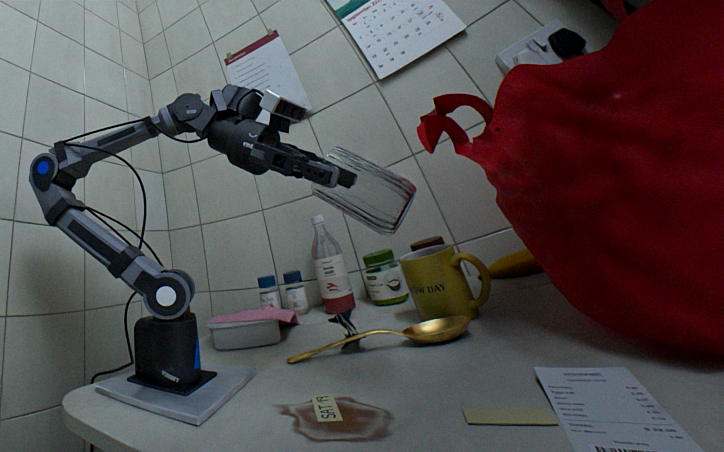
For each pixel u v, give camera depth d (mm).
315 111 646
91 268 585
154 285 300
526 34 285
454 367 99
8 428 272
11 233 530
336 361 187
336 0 701
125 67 1155
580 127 88
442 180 340
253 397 171
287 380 184
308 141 626
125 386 227
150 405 182
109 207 729
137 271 322
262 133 349
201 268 664
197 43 1104
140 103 1090
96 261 604
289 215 571
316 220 462
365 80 567
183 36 1180
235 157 367
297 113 350
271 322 310
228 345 312
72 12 1119
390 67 515
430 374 106
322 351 220
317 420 112
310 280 449
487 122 171
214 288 603
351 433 88
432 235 311
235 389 188
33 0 1004
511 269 167
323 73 670
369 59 567
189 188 839
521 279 149
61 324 458
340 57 646
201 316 578
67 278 536
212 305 577
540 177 111
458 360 103
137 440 136
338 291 344
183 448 120
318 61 695
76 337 454
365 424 90
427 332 156
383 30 559
